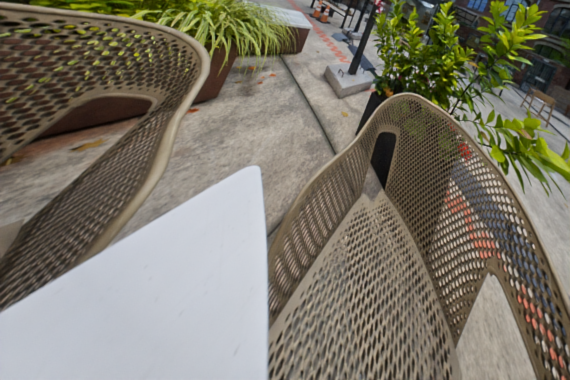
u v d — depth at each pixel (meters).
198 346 0.210
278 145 0.999
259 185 0.299
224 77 1.105
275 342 0.373
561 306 0.377
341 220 0.512
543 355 0.380
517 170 0.751
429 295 0.497
